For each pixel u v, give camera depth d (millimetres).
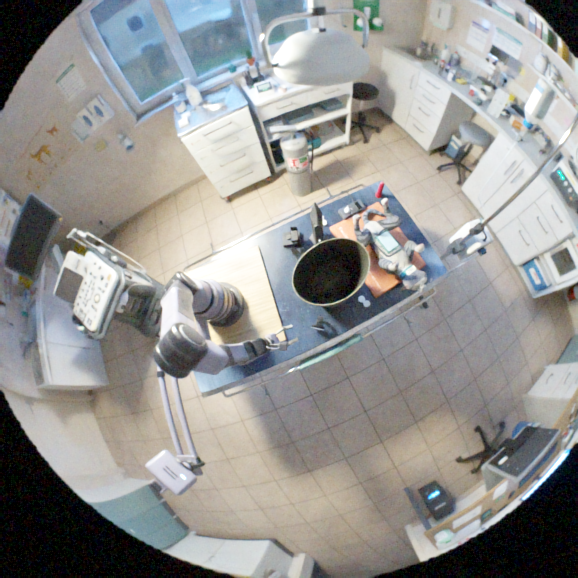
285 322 932
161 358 305
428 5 1161
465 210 1854
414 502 792
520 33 550
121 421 1379
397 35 1549
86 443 970
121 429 1341
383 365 1469
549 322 1315
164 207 2235
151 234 2119
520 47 682
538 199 1051
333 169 2162
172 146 1783
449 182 1986
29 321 972
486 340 1408
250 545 685
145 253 2039
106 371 1587
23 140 638
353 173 2121
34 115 597
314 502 1064
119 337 1720
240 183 1959
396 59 1636
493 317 1466
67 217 1596
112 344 1696
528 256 1313
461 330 1477
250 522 962
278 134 1480
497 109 1079
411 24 1426
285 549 736
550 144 1009
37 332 921
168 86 1362
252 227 2006
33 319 975
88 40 548
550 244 1051
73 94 802
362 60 299
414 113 1899
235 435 1352
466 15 910
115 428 1339
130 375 1571
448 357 1418
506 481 396
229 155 1639
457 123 1776
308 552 720
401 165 2111
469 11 840
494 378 1273
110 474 877
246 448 1305
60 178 1245
